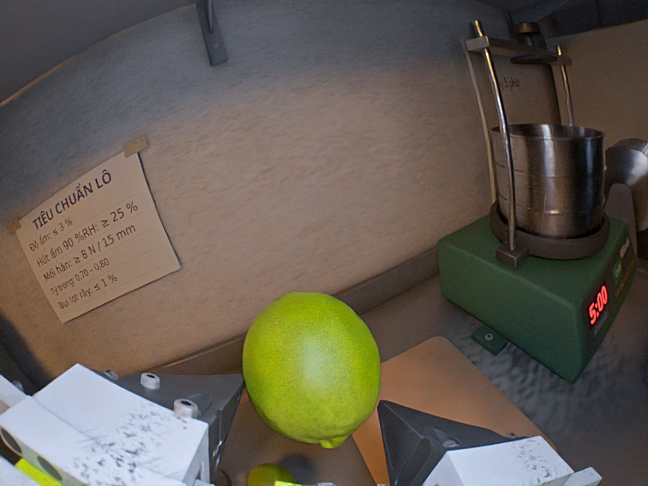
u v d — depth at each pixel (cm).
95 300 38.3
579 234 27.0
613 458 13.4
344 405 8.9
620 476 11.6
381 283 55.1
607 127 47.0
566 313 23.6
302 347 9.4
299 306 10.8
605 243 25.9
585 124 54.3
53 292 34.4
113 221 36.5
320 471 28.0
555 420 21.6
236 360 49.6
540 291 27.5
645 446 12.1
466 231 46.0
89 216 34.5
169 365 45.3
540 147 26.0
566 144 23.2
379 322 52.1
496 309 36.9
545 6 36.3
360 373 9.5
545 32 52.0
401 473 7.5
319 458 29.9
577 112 55.2
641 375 18.2
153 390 6.5
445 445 6.6
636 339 22.6
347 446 30.8
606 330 24.1
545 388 26.4
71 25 17.6
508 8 44.0
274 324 10.4
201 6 29.2
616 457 13.2
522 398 27.1
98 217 35.2
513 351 34.8
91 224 35.0
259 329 10.6
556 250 28.5
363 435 31.5
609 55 35.8
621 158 31.8
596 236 25.4
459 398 31.6
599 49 37.5
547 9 36.3
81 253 35.4
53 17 14.6
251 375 9.9
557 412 22.3
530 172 28.9
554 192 27.1
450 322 45.9
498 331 37.5
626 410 16.4
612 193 35.3
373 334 49.6
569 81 52.2
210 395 7.9
